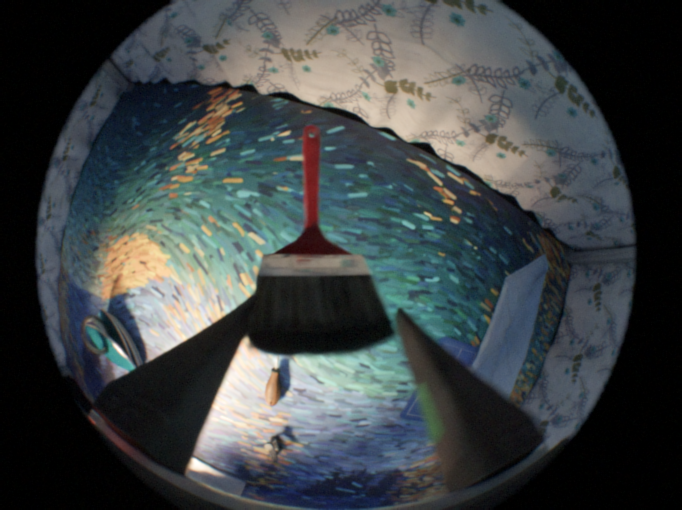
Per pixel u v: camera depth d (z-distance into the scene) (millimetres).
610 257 287
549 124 212
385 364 442
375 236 453
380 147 464
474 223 466
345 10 202
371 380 438
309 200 164
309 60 327
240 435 415
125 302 417
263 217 445
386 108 397
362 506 412
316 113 462
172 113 446
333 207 452
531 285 467
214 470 386
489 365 448
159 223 432
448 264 458
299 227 447
